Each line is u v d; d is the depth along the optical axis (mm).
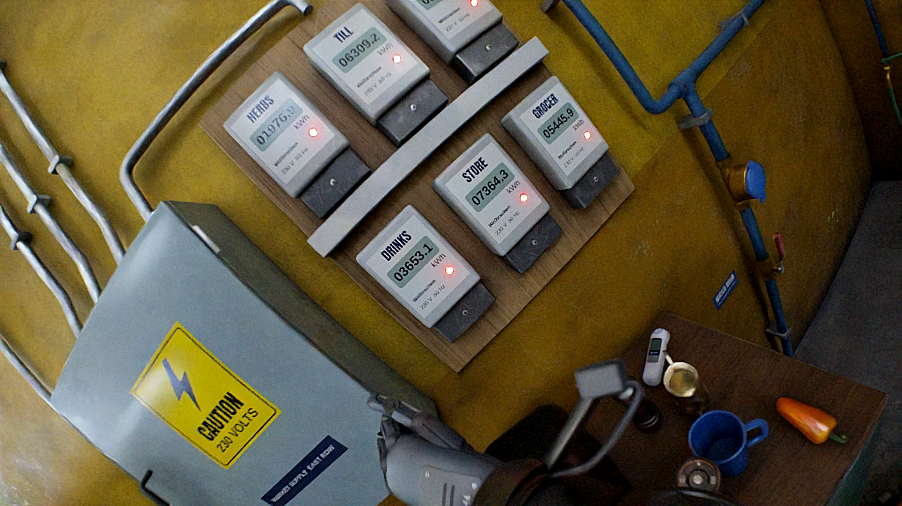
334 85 434
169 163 430
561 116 482
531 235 522
